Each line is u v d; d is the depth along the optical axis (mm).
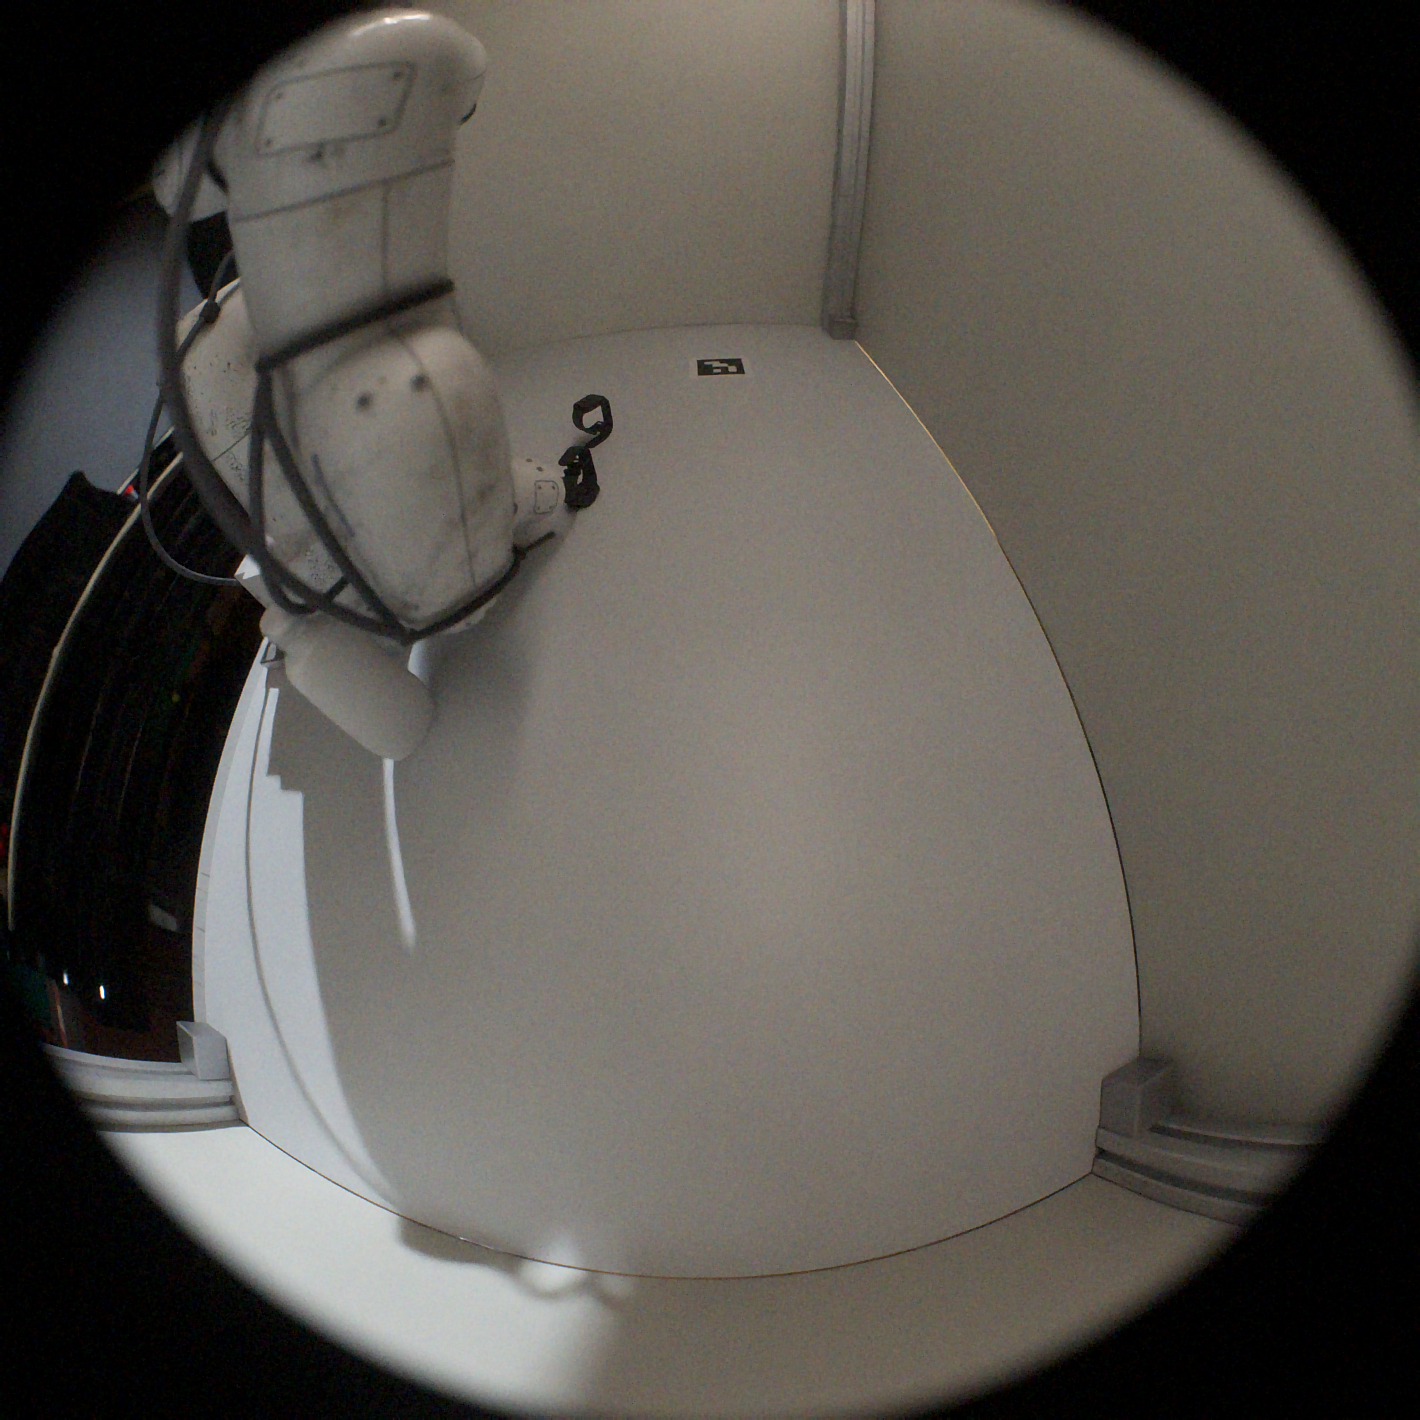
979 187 192
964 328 307
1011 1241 72
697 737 260
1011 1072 153
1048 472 258
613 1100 161
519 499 257
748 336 578
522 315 559
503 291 513
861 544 335
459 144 262
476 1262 78
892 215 344
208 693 770
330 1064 147
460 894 214
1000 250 214
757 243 489
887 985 188
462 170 305
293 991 168
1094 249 130
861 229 433
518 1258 92
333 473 104
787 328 602
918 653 285
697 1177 137
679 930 207
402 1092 148
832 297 542
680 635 295
